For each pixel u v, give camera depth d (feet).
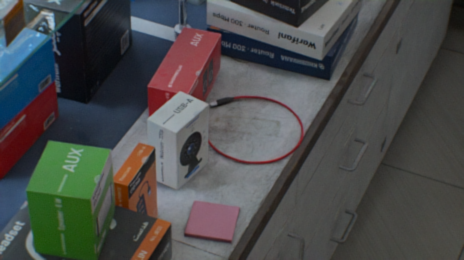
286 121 6.204
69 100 6.311
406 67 8.851
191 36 6.332
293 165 5.914
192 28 6.398
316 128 6.162
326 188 7.246
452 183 9.264
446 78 10.416
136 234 4.813
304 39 6.300
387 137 8.992
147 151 5.244
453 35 10.981
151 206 5.456
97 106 6.273
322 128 6.276
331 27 6.301
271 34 6.399
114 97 6.341
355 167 7.431
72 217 4.514
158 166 5.706
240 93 6.396
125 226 4.850
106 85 6.428
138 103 6.302
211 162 5.919
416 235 8.778
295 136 6.103
